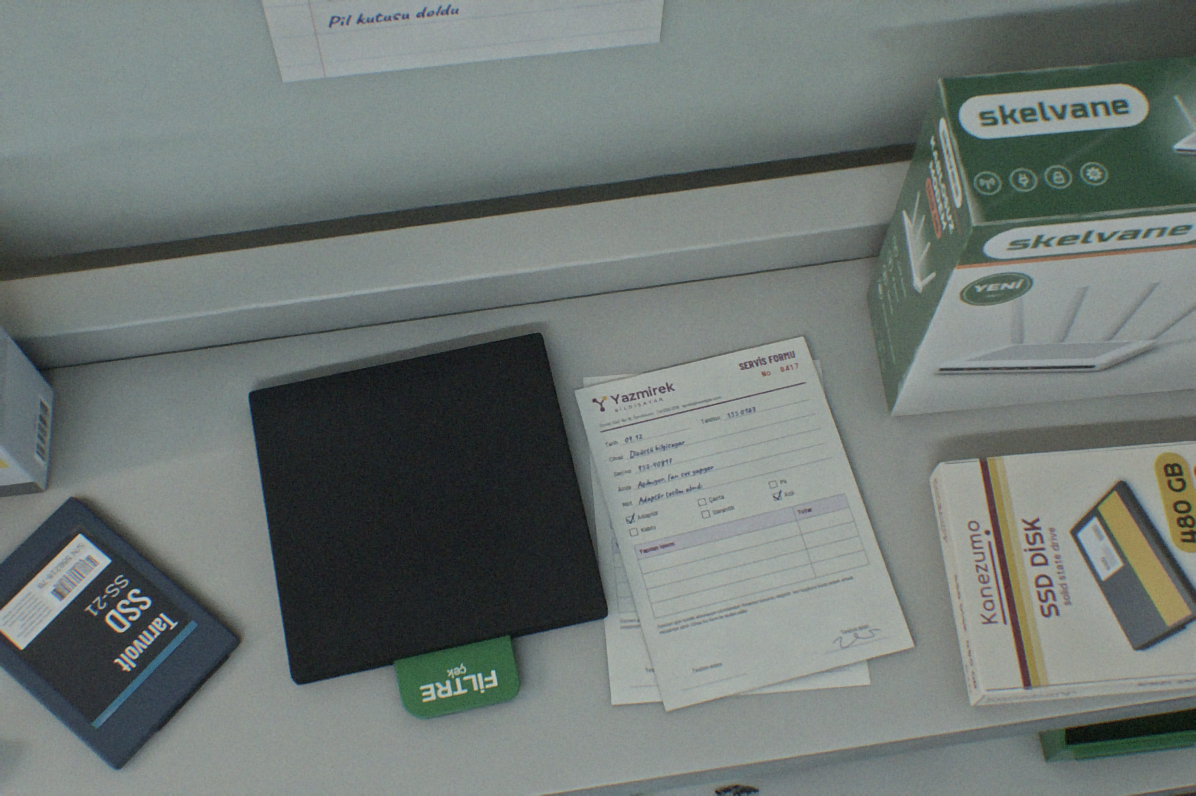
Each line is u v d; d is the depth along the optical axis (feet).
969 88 1.820
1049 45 2.229
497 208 2.413
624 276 2.307
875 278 2.258
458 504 2.162
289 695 2.098
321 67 2.020
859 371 2.286
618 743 2.069
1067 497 2.129
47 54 1.919
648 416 2.252
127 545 2.161
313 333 2.319
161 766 2.061
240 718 2.086
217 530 2.193
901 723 2.077
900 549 2.175
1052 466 2.147
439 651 2.092
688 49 2.108
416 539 2.142
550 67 2.099
